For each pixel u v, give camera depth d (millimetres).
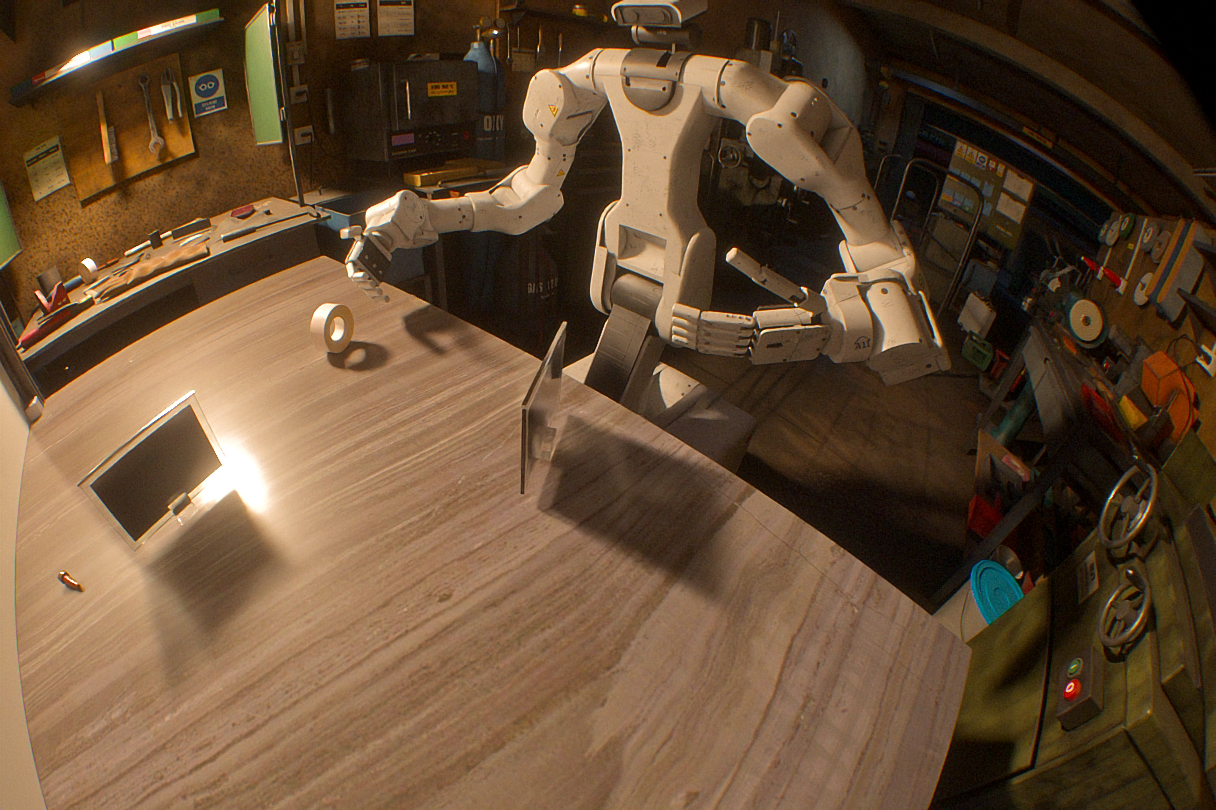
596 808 303
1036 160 3072
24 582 389
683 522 495
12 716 251
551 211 918
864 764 304
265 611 408
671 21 421
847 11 2653
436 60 1152
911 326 351
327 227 1263
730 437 1093
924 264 3327
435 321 793
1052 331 1020
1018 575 929
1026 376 2252
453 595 431
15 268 819
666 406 1287
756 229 3180
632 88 549
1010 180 2011
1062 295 1184
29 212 754
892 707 336
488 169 1364
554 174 846
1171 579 170
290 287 942
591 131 2226
